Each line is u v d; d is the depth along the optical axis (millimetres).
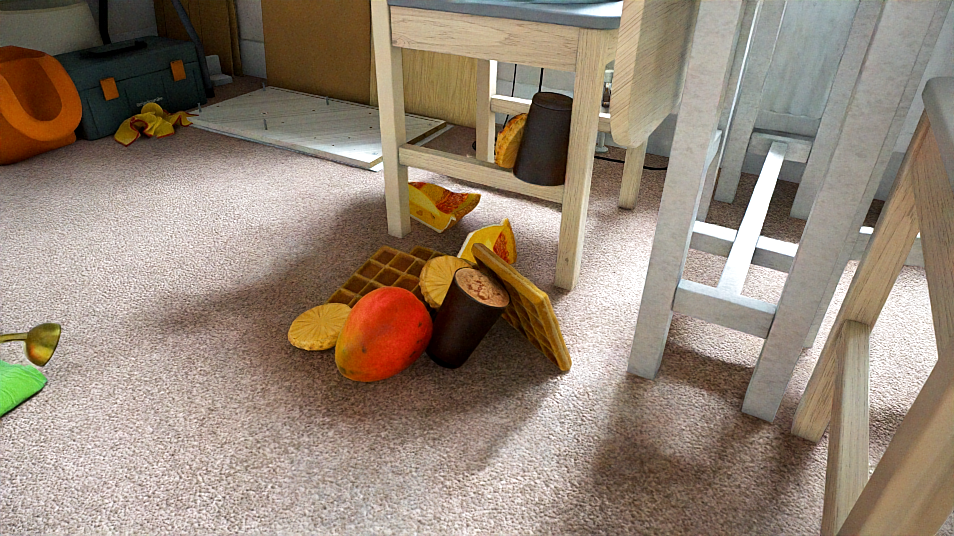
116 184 1387
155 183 1393
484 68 1318
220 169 1465
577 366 877
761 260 874
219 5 2061
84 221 1233
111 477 702
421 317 807
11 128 1461
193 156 1533
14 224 1220
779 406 813
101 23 2050
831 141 1179
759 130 1425
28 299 1000
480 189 1384
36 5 1837
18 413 784
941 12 649
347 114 1764
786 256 854
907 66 538
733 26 593
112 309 980
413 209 1246
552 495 690
